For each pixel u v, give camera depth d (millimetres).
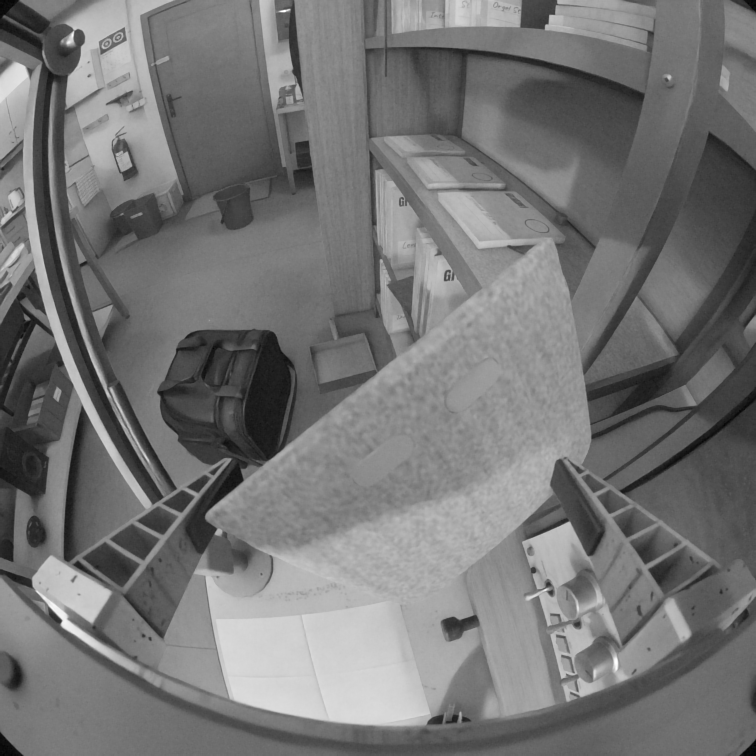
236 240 2021
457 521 83
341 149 937
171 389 926
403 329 1327
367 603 255
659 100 95
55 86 59
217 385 923
